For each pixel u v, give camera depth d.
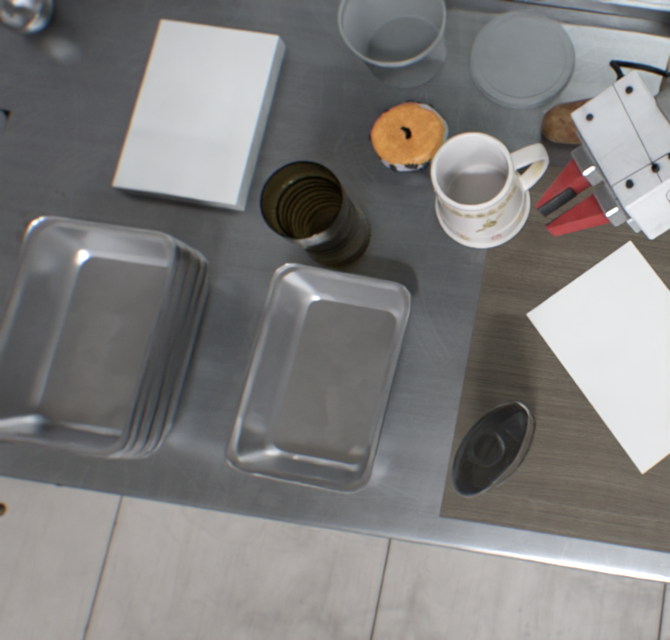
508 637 1.576
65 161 0.841
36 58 0.868
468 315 0.803
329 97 0.856
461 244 0.820
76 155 0.843
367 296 0.789
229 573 1.604
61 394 0.725
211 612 1.588
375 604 1.590
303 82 0.860
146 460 0.773
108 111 0.854
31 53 0.869
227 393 0.787
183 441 0.777
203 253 0.818
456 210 0.732
